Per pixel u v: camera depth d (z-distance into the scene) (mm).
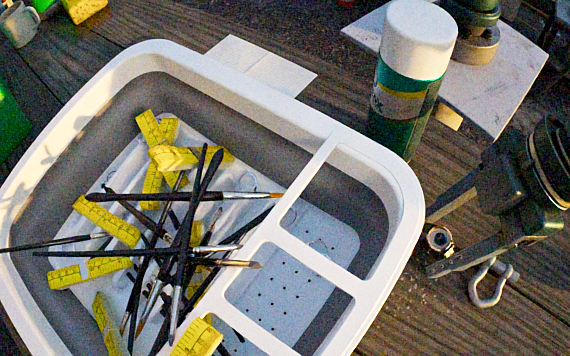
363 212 299
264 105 294
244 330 212
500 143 235
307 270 325
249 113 318
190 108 371
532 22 1801
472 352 281
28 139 460
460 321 299
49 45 590
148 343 300
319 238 339
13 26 556
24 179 300
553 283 301
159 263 304
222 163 355
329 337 211
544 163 180
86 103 334
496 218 348
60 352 221
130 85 373
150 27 560
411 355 289
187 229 263
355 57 1646
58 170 338
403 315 310
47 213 334
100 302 301
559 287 297
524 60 544
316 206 340
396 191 248
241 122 340
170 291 302
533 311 290
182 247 252
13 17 542
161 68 364
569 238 323
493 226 344
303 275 323
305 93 451
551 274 306
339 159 280
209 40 521
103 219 336
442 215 324
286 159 325
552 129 198
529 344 273
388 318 310
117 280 313
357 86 452
